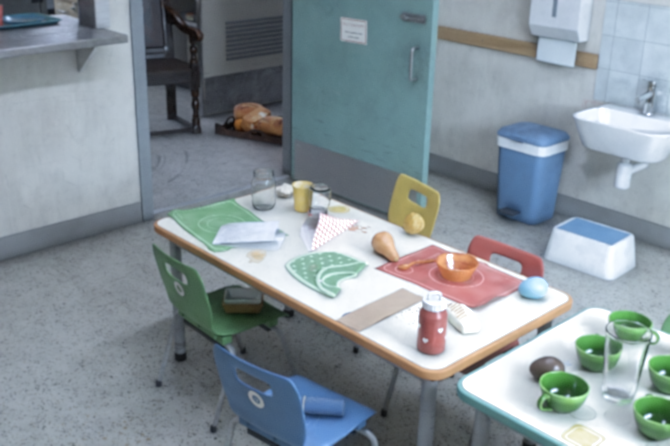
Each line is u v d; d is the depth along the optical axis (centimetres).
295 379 230.0
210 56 567.0
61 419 258.4
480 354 204.6
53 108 358.8
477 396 186.5
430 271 244.5
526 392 188.3
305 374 285.4
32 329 308.2
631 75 383.2
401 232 271.0
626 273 365.1
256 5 580.8
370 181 421.1
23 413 260.6
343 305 224.3
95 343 300.3
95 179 382.3
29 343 299.1
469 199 444.2
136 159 394.0
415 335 210.6
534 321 219.0
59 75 356.4
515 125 413.0
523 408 182.6
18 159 354.6
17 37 339.4
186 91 645.0
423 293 231.8
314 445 203.7
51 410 262.5
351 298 228.1
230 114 587.1
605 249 357.1
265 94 608.5
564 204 425.5
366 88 407.8
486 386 190.2
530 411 181.6
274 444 211.0
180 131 538.3
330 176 440.7
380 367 290.6
